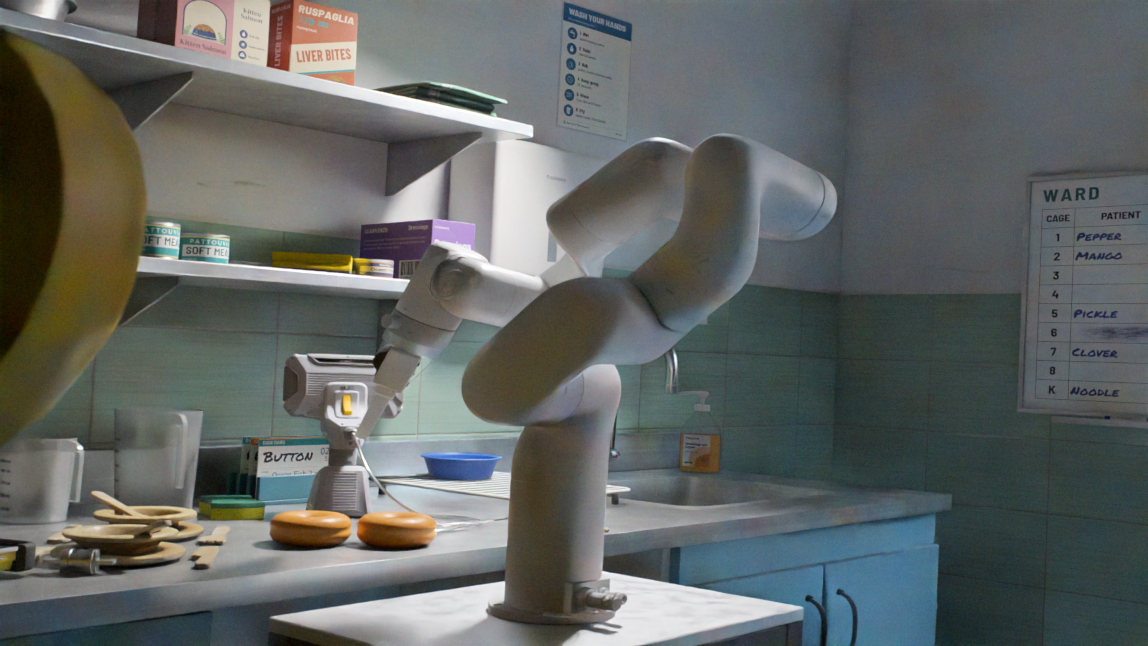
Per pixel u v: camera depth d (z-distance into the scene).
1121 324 2.805
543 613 1.219
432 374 2.294
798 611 1.334
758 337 3.034
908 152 3.192
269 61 1.916
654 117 2.742
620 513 1.921
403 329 1.437
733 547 1.934
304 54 1.889
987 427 3.009
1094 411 2.832
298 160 2.079
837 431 3.276
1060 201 2.913
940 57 3.150
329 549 1.477
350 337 2.160
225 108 1.938
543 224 2.311
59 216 0.373
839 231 3.293
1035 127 2.978
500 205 2.233
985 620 2.983
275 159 2.047
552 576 1.225
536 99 2.479
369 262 1.905
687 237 1.154
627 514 1.912
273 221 2.046
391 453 2.197
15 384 0.388
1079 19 2.925
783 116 3.100
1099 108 2.882
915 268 3.159
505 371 1.171
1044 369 2.913
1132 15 2.846
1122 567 2.785
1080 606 2.839
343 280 1.820
